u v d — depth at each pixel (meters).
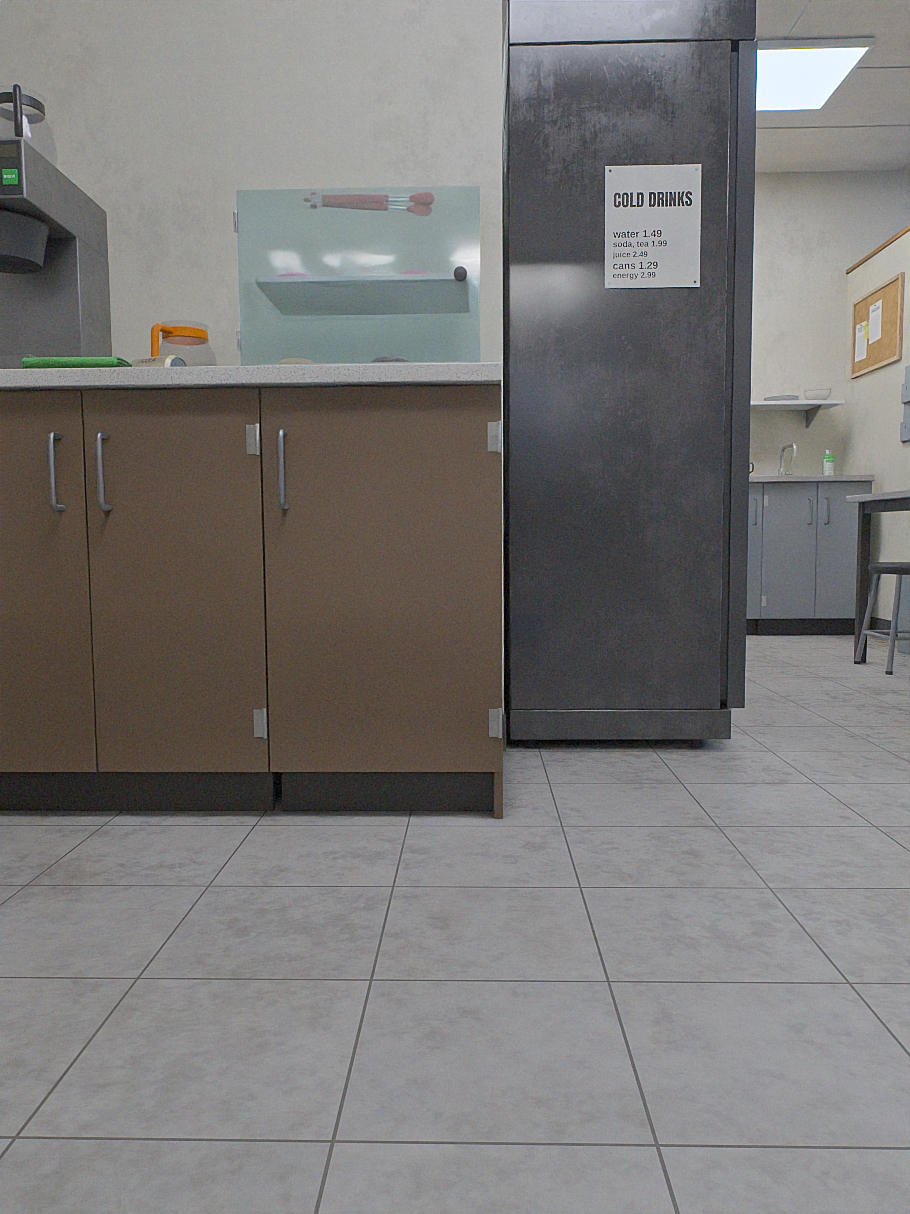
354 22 2.211
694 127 2.208
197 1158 0.811
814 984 1.116
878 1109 0.873
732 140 2.219
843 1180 0.777
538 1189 0.769
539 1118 0.863
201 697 1.759
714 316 2.244
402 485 1.714
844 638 4.845
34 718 1.773
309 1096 0.900
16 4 2.230
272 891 1.425
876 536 4.989
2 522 1.742
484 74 2.212
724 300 2.240
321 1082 0.923
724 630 2.320
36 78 2.244
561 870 1.505
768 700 3.041
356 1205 0.752
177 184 2.255
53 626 1.756
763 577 4.938
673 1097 0.894
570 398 2.271
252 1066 0.952
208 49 2.226
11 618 1.757
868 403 5.082
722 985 1.116
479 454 1.705
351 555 1.728
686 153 2.213
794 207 5.337
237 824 1.761
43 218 1.918
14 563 1.748
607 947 1.221
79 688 1.765
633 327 2.252
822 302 5.378
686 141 2.211
